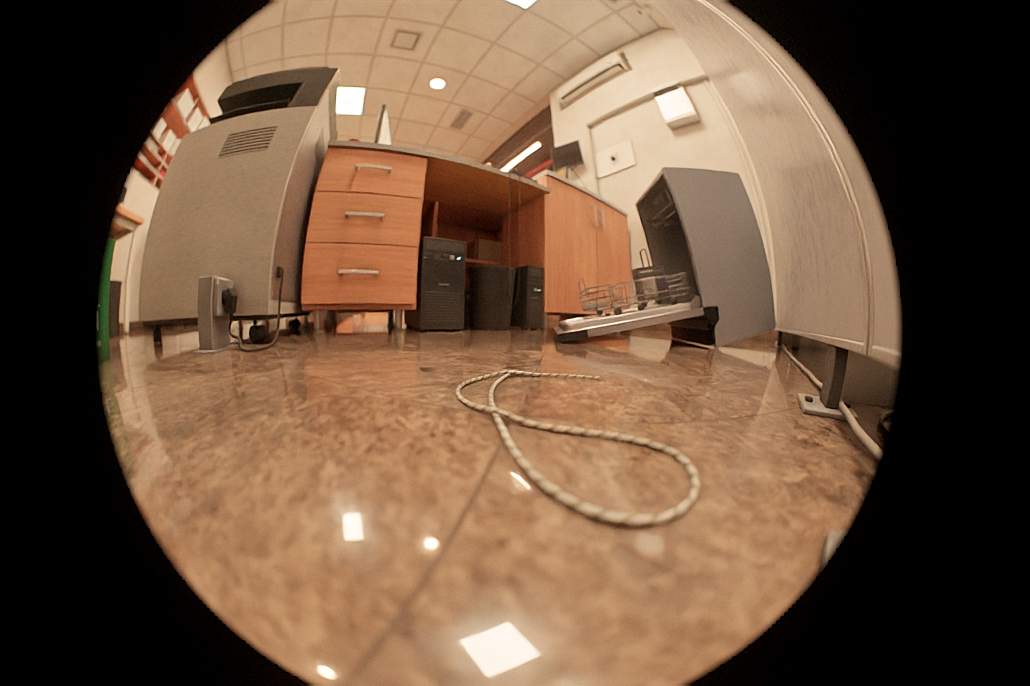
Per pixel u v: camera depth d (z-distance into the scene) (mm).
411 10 698
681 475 92
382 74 1581
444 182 1050
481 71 1783
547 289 1234
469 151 3648
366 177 710
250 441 90
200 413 86
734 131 713
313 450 106
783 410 119
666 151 1249
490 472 113
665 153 1262
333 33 648
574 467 116
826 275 87
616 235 1541
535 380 293
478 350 513
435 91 2086
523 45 1341
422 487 97
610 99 1466
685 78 779
